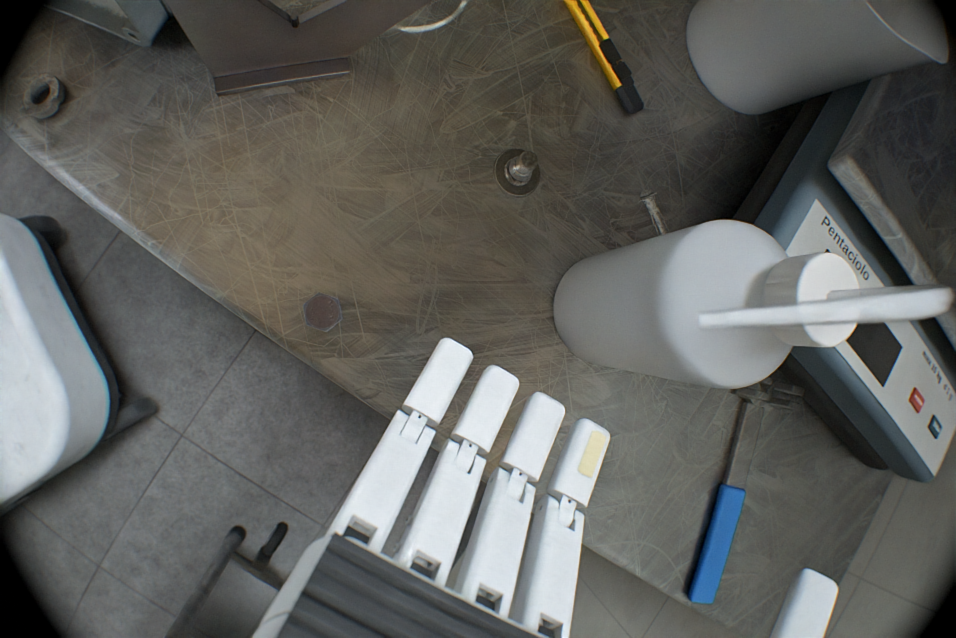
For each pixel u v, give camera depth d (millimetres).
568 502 162
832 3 221
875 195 256
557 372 308
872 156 256
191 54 258
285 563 1088
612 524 315
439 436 289
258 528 1076
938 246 270
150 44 241
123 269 1018
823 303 85
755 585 344
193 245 258
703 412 334
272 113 269
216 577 854
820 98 340
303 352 272
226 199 262
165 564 1020
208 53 232
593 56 320
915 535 354
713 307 176
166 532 1024
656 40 333
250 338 1085
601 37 315
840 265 152
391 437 146
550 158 310
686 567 329
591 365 314
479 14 301
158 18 234
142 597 1001
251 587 1066
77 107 242
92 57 243
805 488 357
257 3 206
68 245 987
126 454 1008
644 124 328
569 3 311
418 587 102
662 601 552
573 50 317
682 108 336
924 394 301
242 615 1058
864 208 267
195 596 765
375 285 282
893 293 81
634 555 319
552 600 131
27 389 650
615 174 322
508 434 299
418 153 290
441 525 133
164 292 1040
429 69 292
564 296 288
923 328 302
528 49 309
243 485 1071
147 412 928
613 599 621
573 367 311
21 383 648
